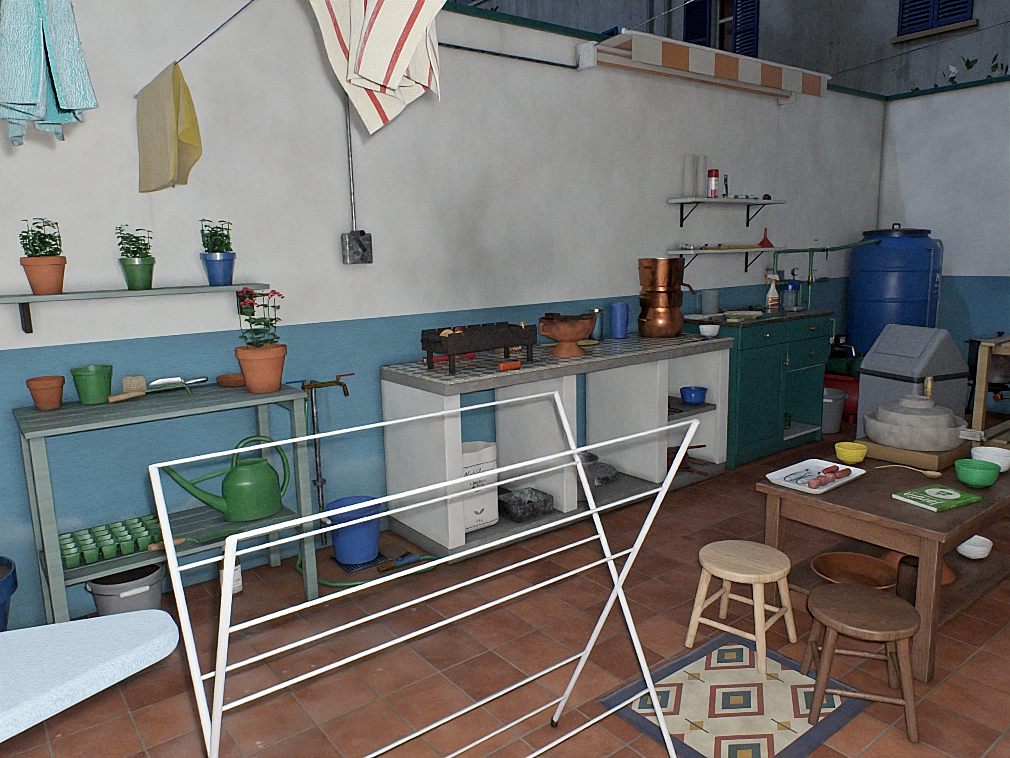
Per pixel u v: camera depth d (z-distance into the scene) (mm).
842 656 2299
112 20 2510
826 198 5401
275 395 2577
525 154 3659
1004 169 5174
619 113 4018
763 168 4883
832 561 2567
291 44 2889
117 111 2552
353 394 3241
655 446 3752
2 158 2371
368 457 3326
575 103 3817
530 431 3523
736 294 4872
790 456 4433
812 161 5229
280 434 3058
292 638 2487
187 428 2826
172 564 1226
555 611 2626
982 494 2333
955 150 5404
